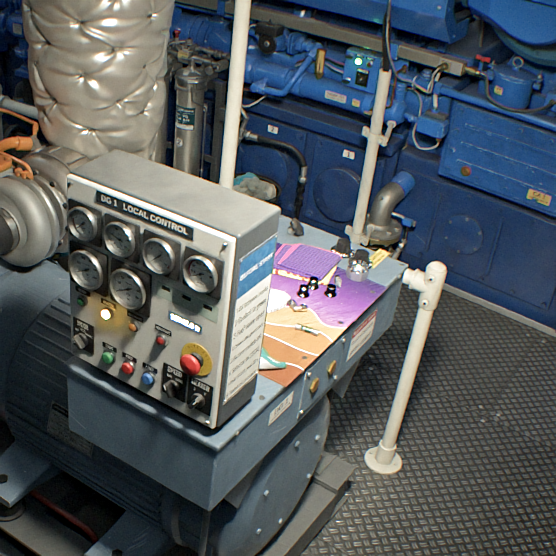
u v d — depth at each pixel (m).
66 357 2.134
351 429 2.815
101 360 1.625
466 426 2.827
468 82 3.093
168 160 4.231
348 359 1.944
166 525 2.029
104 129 2.246
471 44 3.178
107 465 2.065
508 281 3.311
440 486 2.604
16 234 2.211
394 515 2.510
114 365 1.606
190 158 3.722
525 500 2.550
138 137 2.299
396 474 2.648
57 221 2.222
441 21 2.564
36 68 2.226
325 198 3.649
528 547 2.398
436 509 2.527
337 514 2.516
